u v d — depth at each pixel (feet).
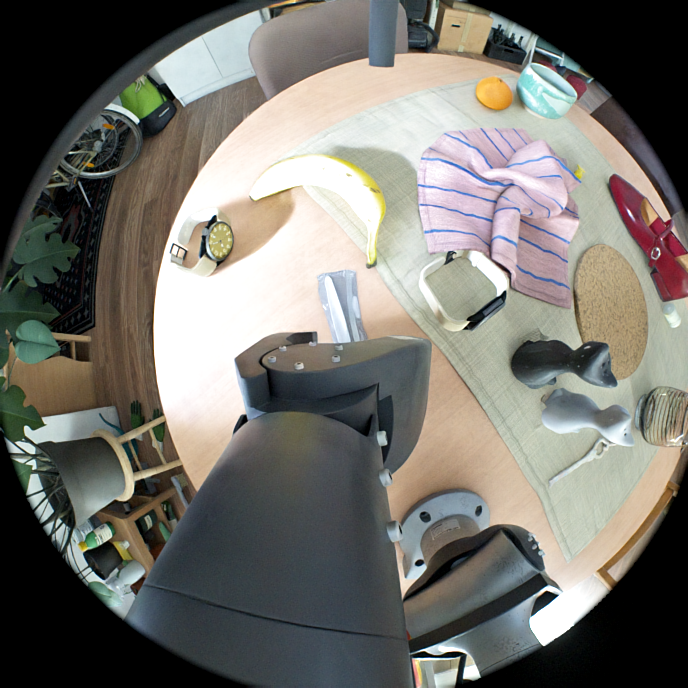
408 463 0.755
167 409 0.805
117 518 1.904
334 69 0.875
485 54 3.422
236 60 3.005
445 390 0.763
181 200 3.493
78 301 3.534
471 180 0.754
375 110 0.835
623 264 0.707
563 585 0.652
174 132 3.675
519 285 0.742
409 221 0.795
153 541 2.646
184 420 0.799
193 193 0.855
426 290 0.709
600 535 0.663
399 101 0.835
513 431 0.738
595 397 0.720
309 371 0.315
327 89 0.863
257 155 0.849
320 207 0.818
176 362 0.813
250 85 3.654
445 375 0.766
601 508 0.676
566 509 0.696
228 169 0.852
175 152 3.610
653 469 0.658
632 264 0.734
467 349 0.761
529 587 0.274
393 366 0.386
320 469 0.193
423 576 0.496
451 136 0.772
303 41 0.840
